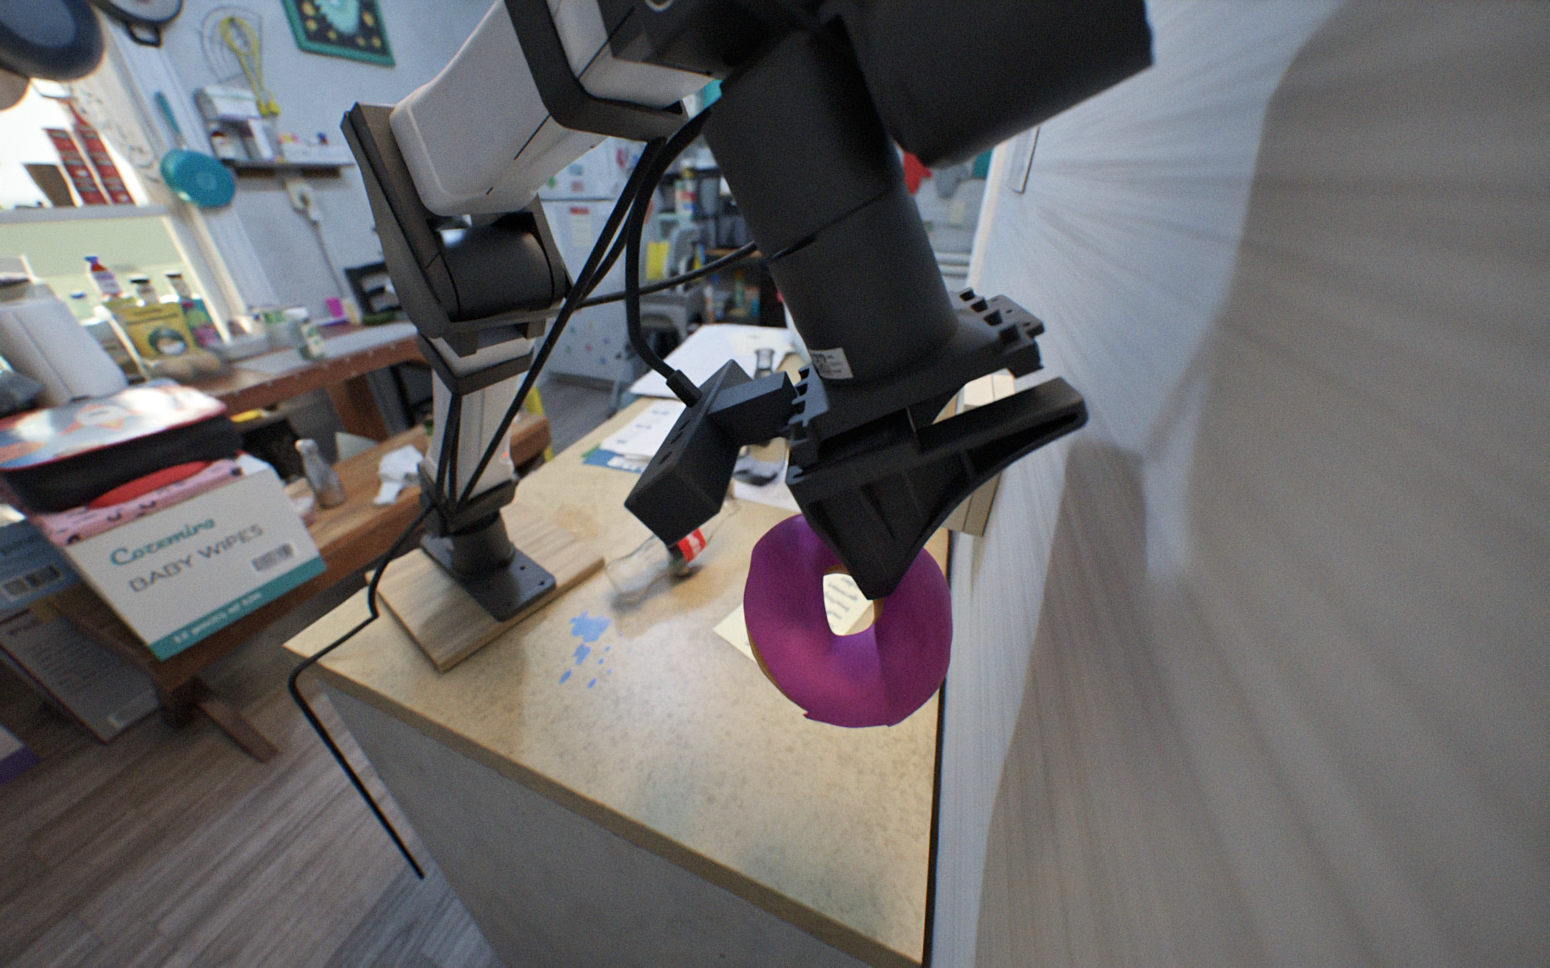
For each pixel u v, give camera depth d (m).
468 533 0.532
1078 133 0.325
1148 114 0.196
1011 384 0.394
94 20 1.542
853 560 0.221
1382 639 0.066
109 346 1.454
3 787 1.269
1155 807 0.109
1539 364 0.054
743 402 0.213
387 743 0.526
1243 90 0.127
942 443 0.170
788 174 0.156
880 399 0.177
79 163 1.643
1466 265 0.064
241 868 1.108
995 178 1.031
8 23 1.387
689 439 0.194
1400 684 0.063
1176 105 0.170
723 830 0.358
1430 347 0.067
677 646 0.499
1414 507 0.065
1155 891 0.103
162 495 0.975
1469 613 0.057
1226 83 0.137
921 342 0.176
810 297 0.177
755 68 0.152
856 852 0.345
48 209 1.598
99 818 1.202
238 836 1.163
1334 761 0.070
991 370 0.165
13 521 1.180
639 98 0.209
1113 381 0.181
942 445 0.169
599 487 0.760
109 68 1.647
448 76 0.241
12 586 1.180
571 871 0.479
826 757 0.401
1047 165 0.432
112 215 1.720
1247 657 0.090
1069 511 0.203
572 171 2.847
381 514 1.475
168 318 1.626
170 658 1.092
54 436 0.974
